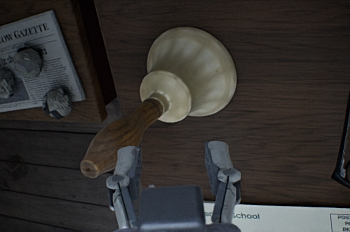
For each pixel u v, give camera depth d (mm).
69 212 1909
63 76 937
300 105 389
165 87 365
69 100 934
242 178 448
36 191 1940
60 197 1888
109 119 1580
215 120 431
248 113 413
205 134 442
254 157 432
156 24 410
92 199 1808
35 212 2016
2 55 982
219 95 401
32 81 979
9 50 966
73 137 1693
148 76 373
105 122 1594
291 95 388
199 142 450
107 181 245
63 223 1964
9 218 2134
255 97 403
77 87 933
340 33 347
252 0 364
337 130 385
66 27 888
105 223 1844
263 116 408
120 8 417
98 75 959
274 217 448
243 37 382
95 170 289
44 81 965
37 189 1930
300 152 409
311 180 417
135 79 447
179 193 175
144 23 414
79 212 1881
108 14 425
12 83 984
